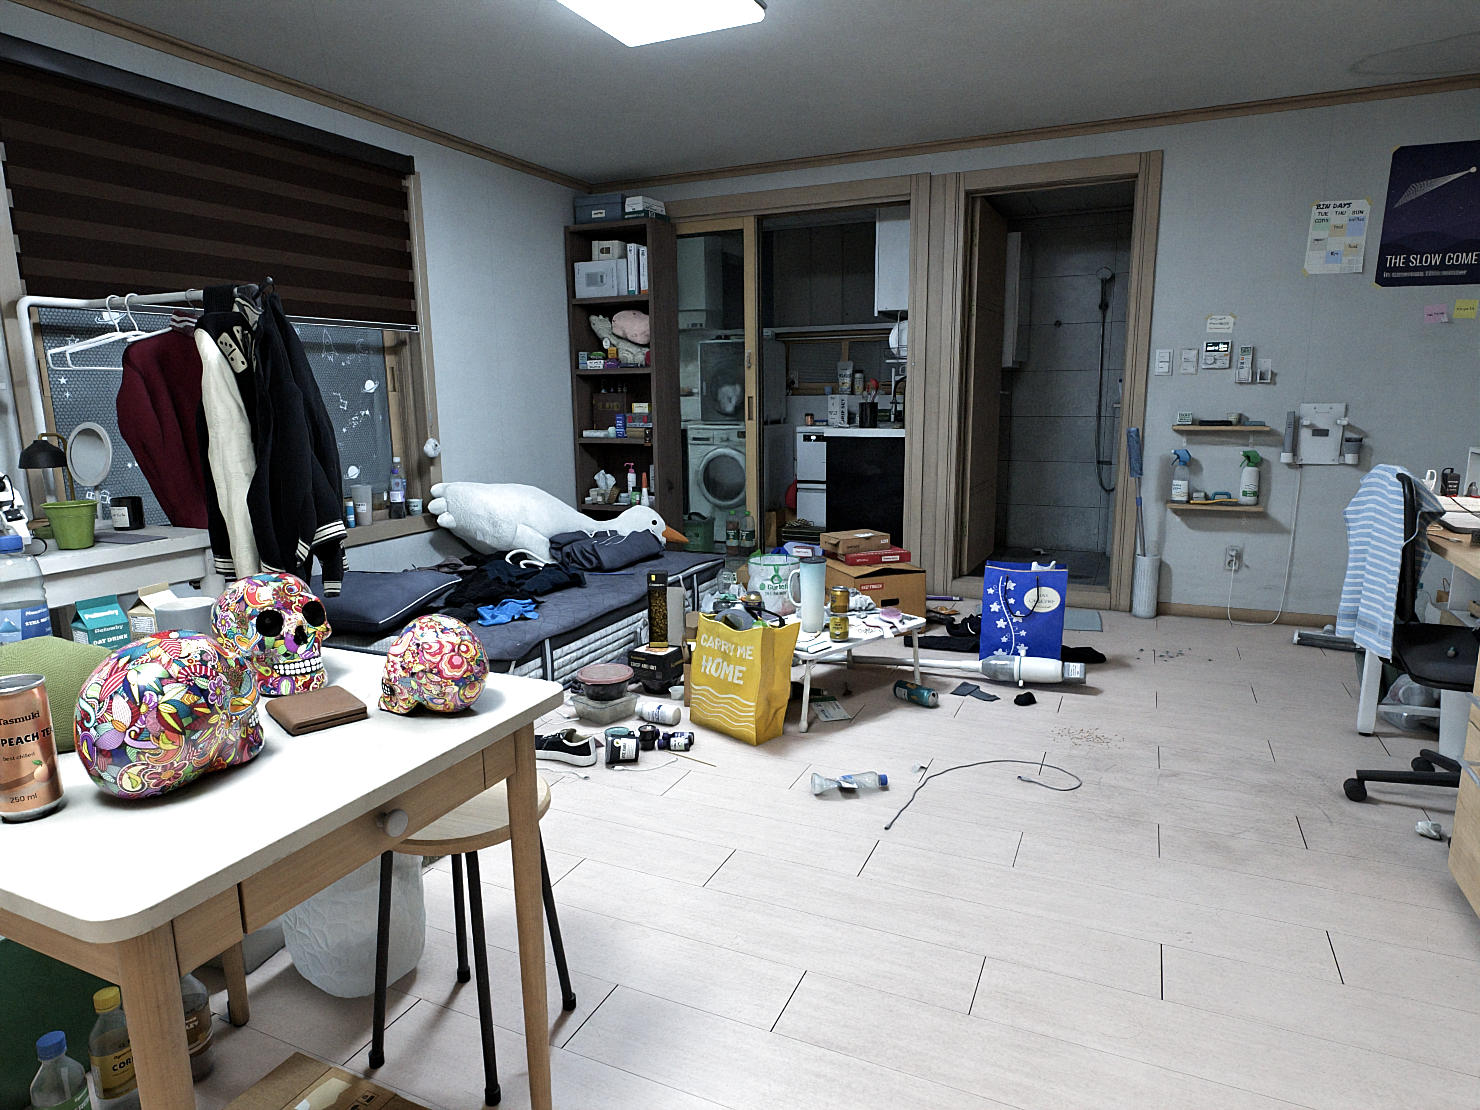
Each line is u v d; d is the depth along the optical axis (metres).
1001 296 5.224
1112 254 5.660
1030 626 3.459
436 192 4.182
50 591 2.111
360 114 3.746
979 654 3.556
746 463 5.192
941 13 2.890
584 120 3.992
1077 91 3.683
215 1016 1.639
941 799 2.458
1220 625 4.167
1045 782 2.554
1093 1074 1.474
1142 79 3.547
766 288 6.789
